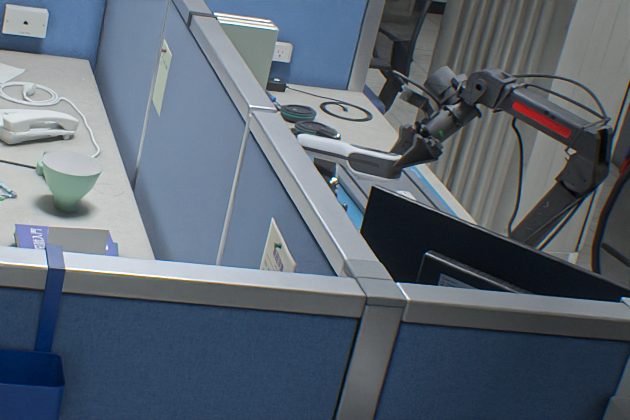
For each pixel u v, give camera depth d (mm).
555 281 1950
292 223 1920
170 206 2705
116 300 1559
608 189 5798
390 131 3676
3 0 3728
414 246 2078
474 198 4822
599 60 4434
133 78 3259
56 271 1525
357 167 2637
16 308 1543
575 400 1701
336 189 3026
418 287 1648
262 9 3841
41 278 1531
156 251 2787
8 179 2912
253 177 2142
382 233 2108
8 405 1500
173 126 2760
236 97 2291
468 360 1656
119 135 3360
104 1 3768
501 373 1670
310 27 3882
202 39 2584
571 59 4401
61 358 1558
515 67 4627
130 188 2981
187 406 1625
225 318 1586
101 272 1541
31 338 1561
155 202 2851
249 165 2172
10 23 3705
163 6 2998
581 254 5040
